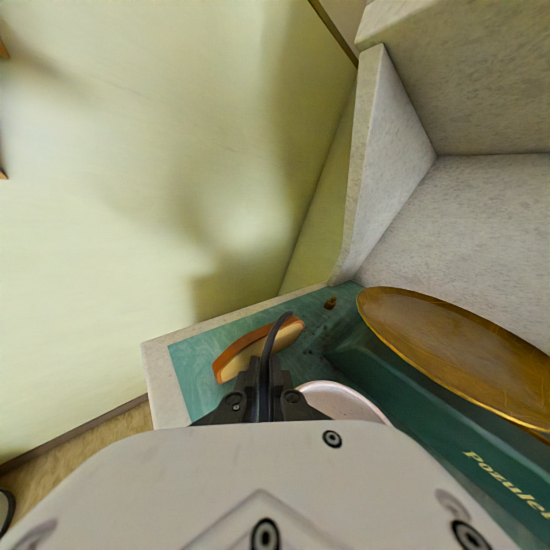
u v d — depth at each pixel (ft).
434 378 0.330
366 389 0.585
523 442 0.373
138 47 0.631
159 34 0.639
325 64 1.027
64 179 0.724
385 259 1.289
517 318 0.884
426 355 0.407
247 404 0.266
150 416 2.144
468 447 0.407
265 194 1.359
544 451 0.364
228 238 1.419
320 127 1.271
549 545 0.350
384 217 1.060
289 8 0.793
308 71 0.998
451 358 0.411
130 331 1.432
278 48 0.858
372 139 0.550
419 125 0.654
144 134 0.776
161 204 0.987
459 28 0.325
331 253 1.718
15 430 1.383
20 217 0.719
